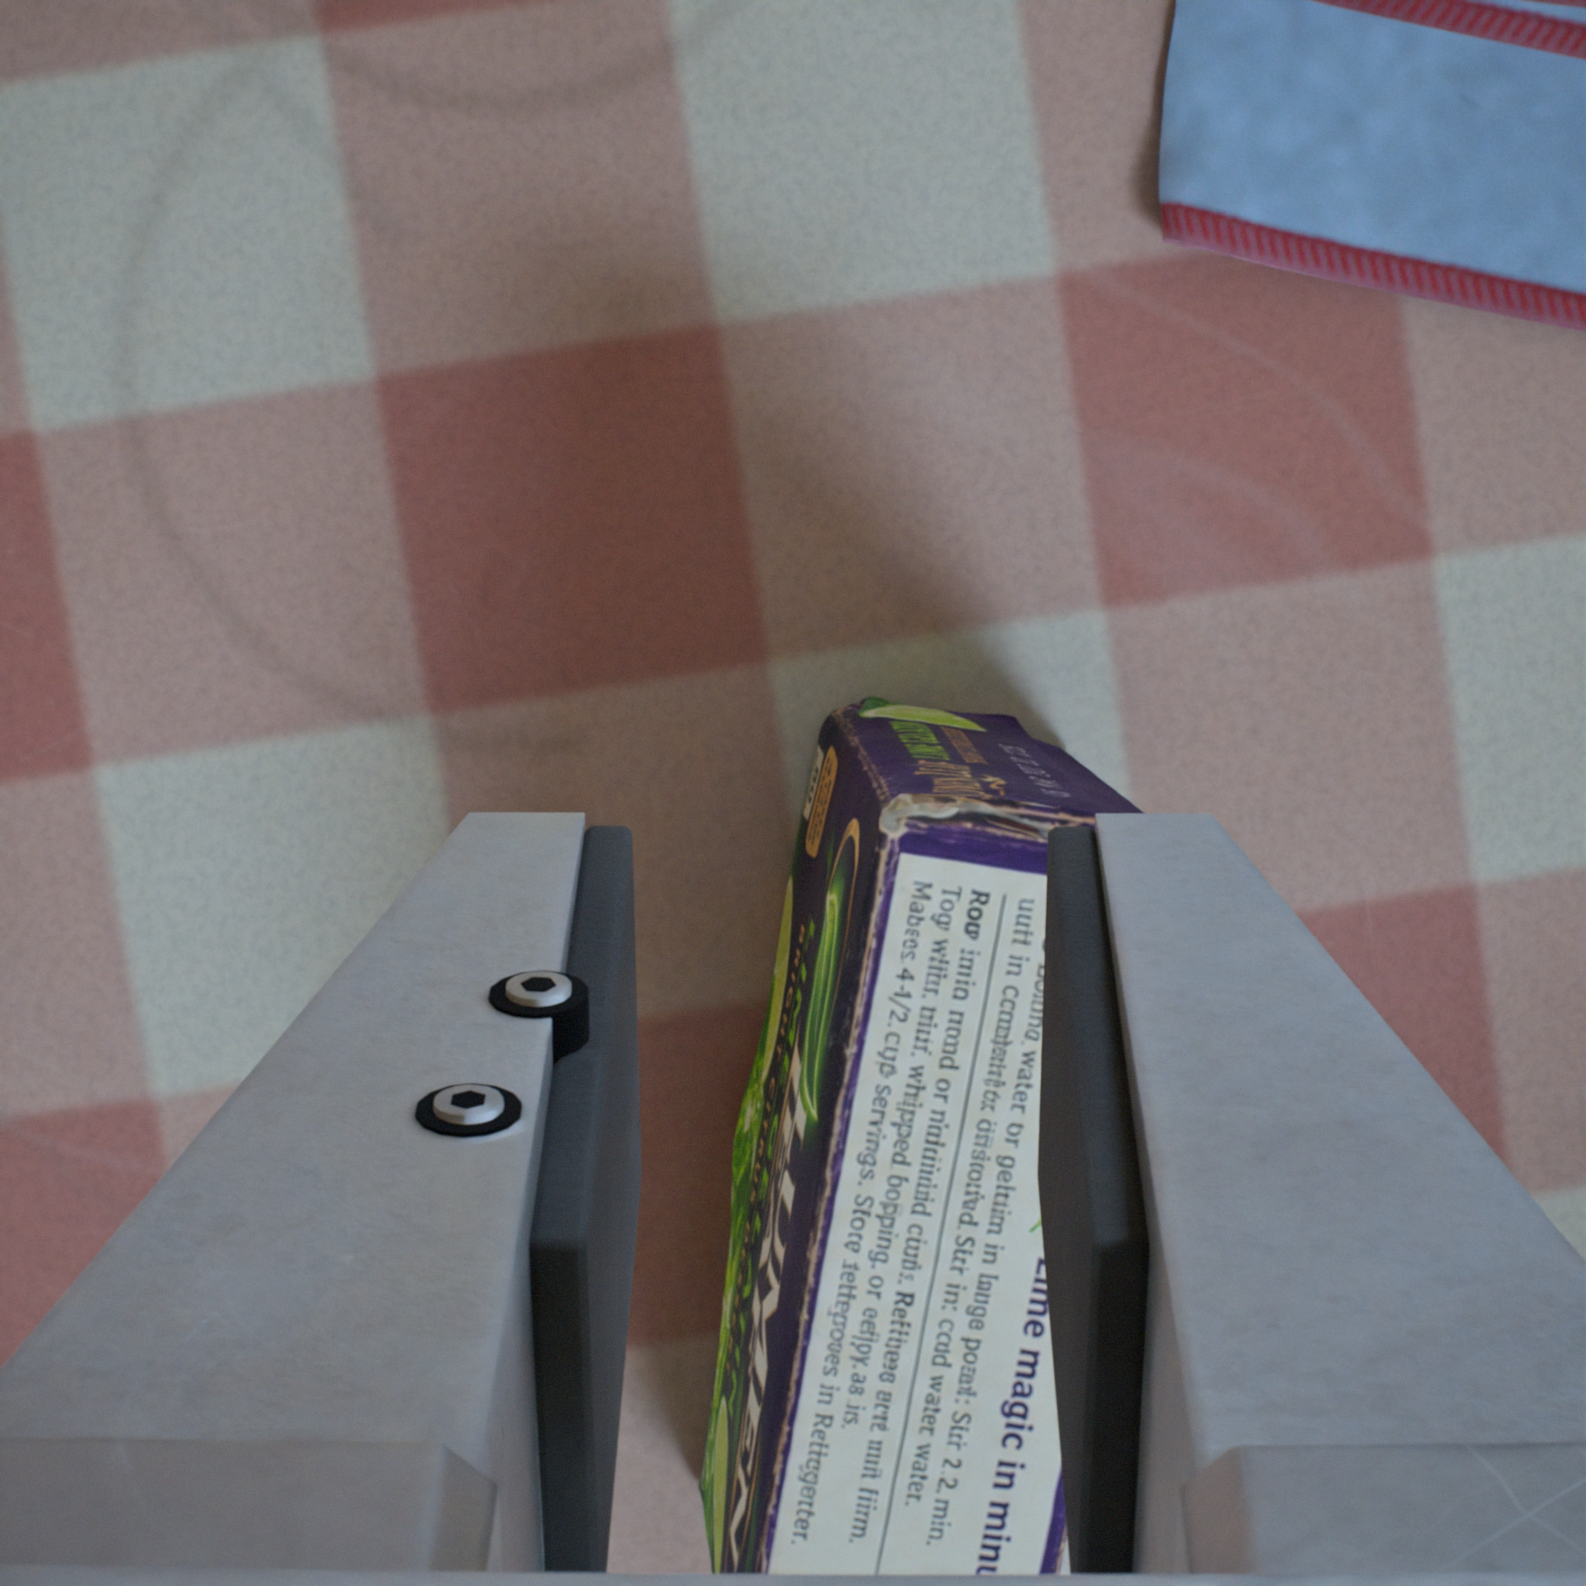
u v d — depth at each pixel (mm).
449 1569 100
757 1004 386
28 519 374
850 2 372
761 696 382
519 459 377
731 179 374
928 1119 315
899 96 374
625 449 377
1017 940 314
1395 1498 102
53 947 380
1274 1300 119
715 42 372
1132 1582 85
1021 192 376
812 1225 317
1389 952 390
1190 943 144
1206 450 381
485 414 376
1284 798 387
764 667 381
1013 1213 317
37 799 378
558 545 378
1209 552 383
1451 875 389
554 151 372
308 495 376
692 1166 388
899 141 375
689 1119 387
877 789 325
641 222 374
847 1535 319
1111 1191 130
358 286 373
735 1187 380
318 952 382
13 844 378
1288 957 143
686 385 377
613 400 376
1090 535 382
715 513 379
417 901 148
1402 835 388
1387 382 382
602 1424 136
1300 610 384
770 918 385
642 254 374
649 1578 85
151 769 378
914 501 380
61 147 369
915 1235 316
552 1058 139
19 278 370
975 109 375
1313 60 374
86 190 370
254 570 376
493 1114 130
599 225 374
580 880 152
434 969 142
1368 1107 131
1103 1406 130
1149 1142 129
